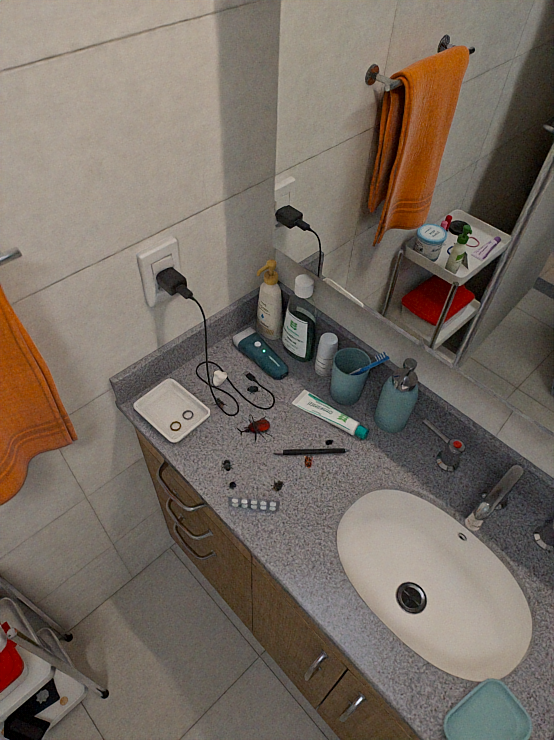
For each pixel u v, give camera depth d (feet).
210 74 2.586
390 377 3.252
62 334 2.902
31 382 2.554
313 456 3.337
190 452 3.334
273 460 3.312
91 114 2.284
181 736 4.699
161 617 5.322
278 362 3.702
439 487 3.221
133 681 4.960
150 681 4.963
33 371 2.499
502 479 2.744
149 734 4.703
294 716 4.815
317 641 3.193
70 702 4.455
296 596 2.795
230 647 5.164
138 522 4.893
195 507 3.391
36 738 4.168
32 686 3.710
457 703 2.504
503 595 3.113
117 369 3.402
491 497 2.667
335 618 2.730
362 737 3.712
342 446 3.389
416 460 3.337
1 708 3.623
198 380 3.702
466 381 3.117
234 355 3.858
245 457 3.320
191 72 2.506
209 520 3.647
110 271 2.878
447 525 3.289
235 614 5.357
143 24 2.212
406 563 3.448
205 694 4.908
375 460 3.330
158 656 5.098
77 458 3.661
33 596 4.347
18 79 2.003
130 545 5.061
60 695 4.485
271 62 2.807
